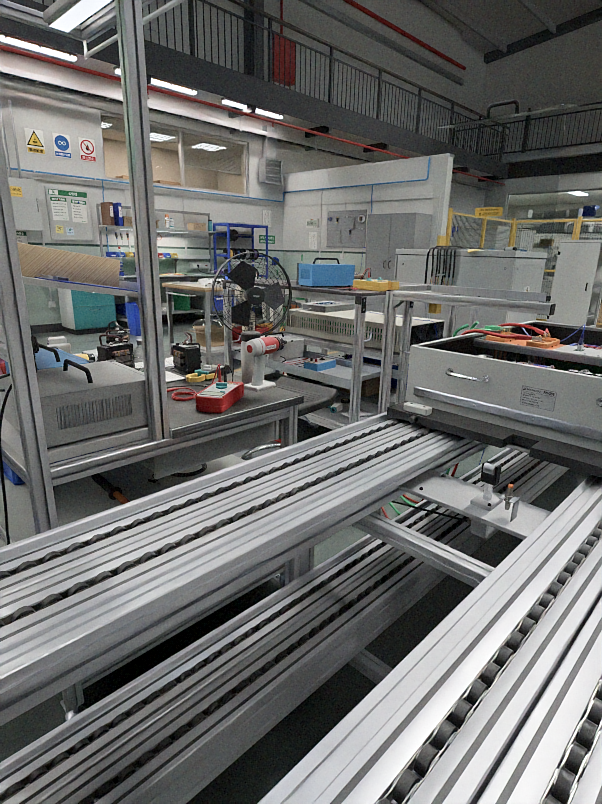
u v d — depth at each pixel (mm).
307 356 3397
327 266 2725
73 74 6527
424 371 1498
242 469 1126
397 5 12465
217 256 8765
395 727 529
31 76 5996
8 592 719
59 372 1310
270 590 1811
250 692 1050
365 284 2606
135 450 1236
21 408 1022
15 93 6123
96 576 757
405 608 1460
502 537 2194
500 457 2314
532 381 1275
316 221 9010
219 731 966
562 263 7868
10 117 6142
